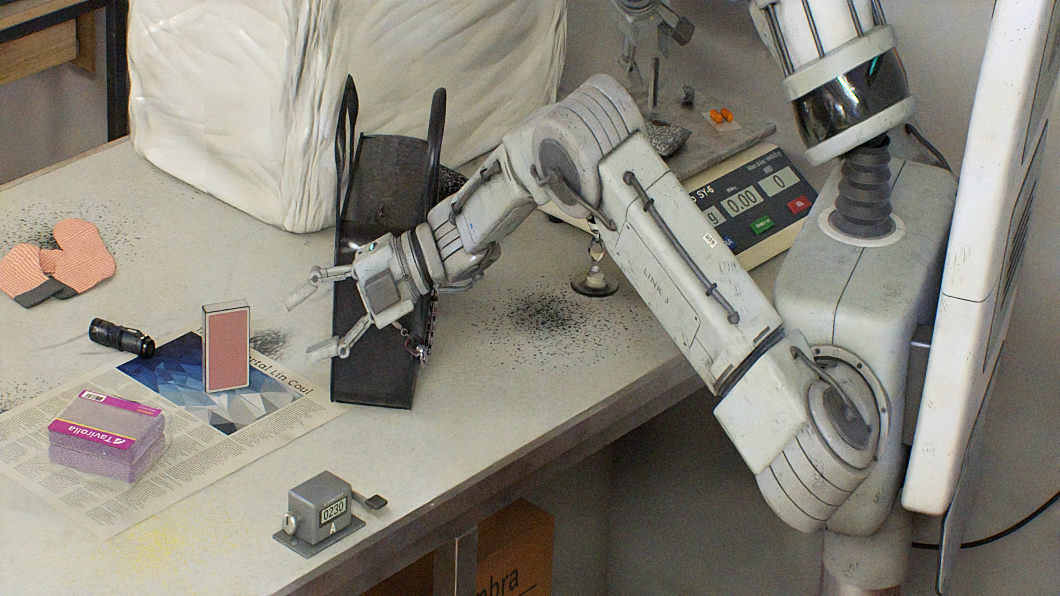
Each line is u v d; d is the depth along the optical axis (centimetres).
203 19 382.9
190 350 353.4
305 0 371.4
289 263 376.3
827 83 297.9
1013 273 302.7
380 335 338.3
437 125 340.6
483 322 364.4
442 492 327.0
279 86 375.4
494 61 405.5
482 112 404.7
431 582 422.8
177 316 361.5
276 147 378.7
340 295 337.4
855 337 289.2
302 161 377.9
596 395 349.1
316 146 378.0
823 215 307.9
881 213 303.5
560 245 385.3
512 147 299.8
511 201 303.5
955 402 286.1
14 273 368.3
